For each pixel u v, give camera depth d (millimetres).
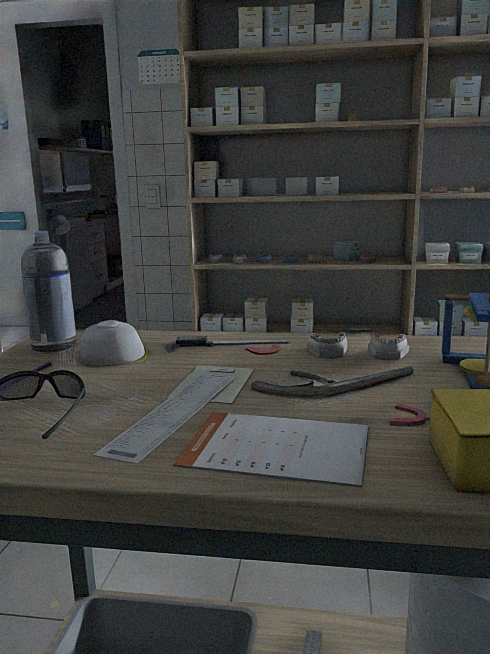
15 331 4601
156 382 900
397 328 2726
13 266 4636
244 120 2437
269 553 625
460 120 2272
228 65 2580
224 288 2890
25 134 4335
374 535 560
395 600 1626
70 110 6226
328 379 896
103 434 723
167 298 2971
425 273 2722
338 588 1678
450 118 2276
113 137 2789
